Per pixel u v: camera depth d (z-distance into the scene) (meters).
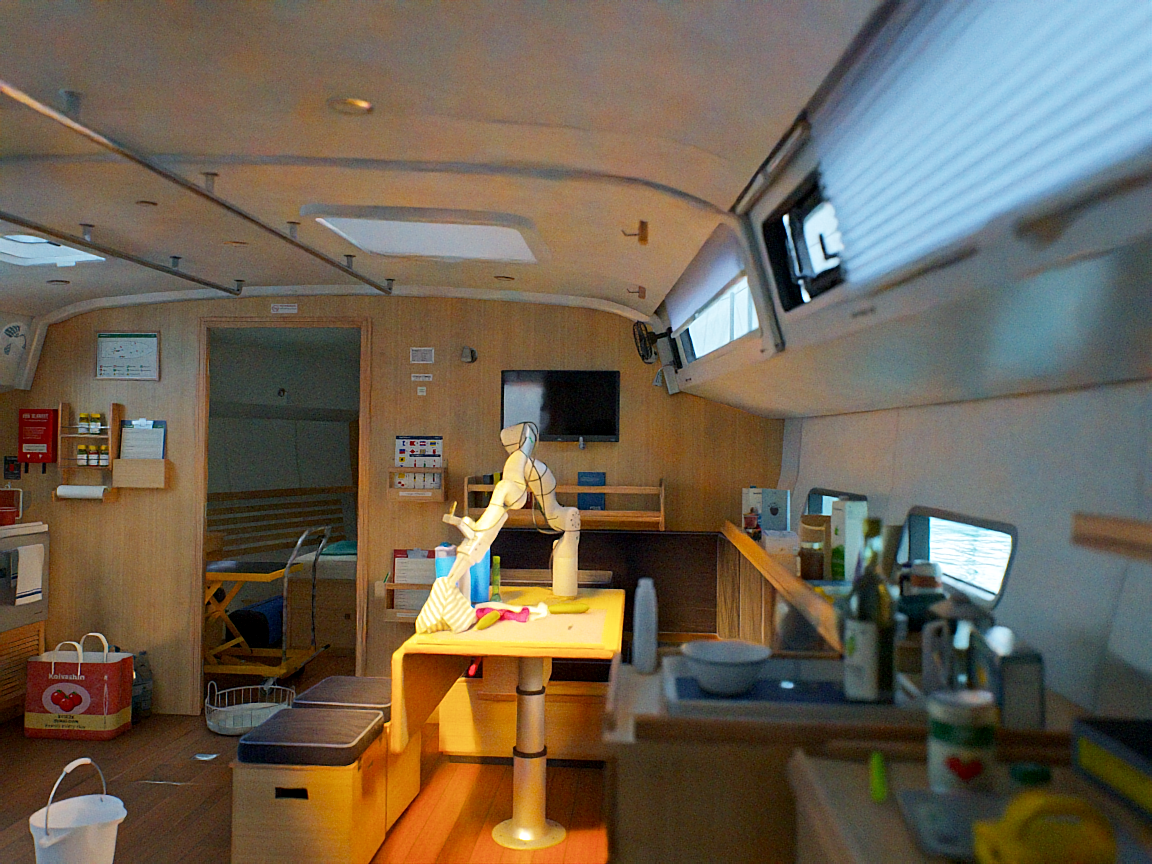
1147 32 0.686
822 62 1.247
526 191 2.344
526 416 4.166
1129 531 1.056
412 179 2.317
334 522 7.504
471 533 2.862
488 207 2.561
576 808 3.278
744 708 1.344
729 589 3.783
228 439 6.575
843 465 3.297
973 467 2.164
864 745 1.204
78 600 4.411
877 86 1.189
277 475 6.998
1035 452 1.832
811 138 1.546
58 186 2.510
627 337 4.234
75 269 3.709
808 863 1.133
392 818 3.091
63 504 4.427
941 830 0.942
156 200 2.670
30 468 4.444
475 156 2.068
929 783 1.121
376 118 1.850
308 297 4.354
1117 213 0.808
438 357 4.300
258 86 1.707
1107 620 1.445
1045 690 1.566
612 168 2.048
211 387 6.050
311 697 3.128
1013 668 1.295
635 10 1.269
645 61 1.437
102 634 4.398
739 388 3.212
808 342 1.878
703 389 3.736
